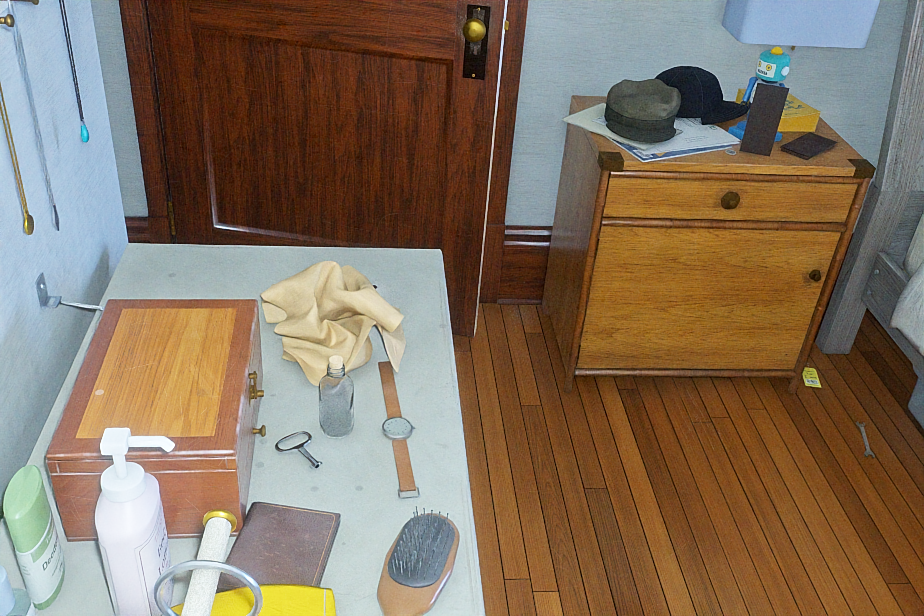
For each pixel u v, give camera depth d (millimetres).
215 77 2387
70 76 1189
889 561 2068
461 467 1006
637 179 2161
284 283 1132
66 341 1187
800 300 2397
